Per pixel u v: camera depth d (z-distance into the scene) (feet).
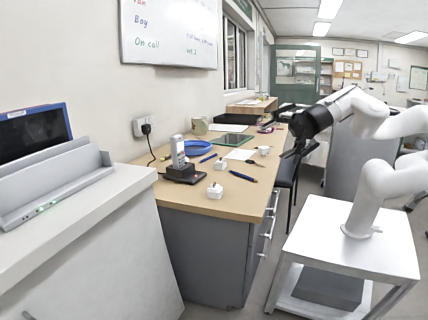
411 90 15.409
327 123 1.622
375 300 2.671
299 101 15.343
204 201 2.095
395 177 1.609
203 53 4.910
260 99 8.278
